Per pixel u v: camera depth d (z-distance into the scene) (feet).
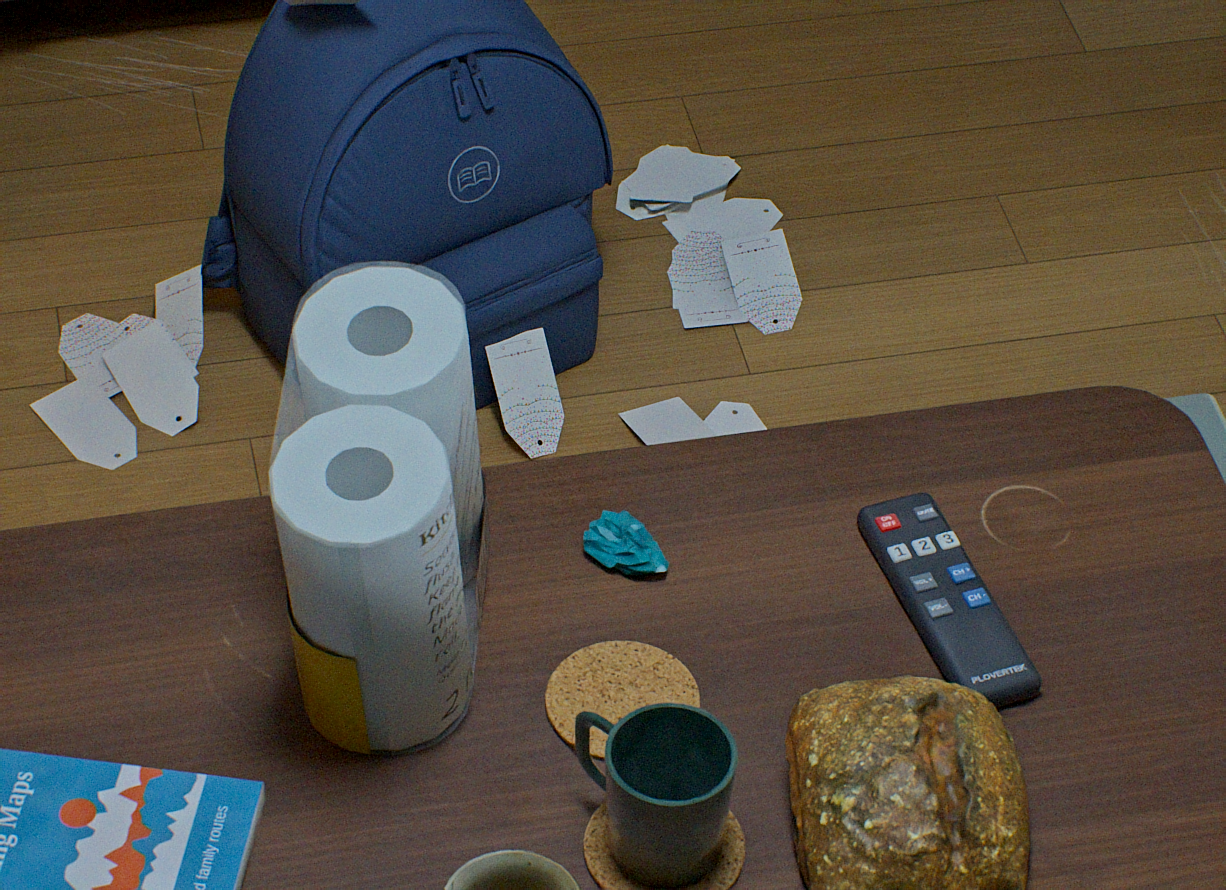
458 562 6.144
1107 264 9.666
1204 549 6.923
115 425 8.975
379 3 8.503
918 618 6.677
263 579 6.749
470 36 8.548
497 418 9.075
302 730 6.452
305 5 8.497
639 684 6.552
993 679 6.539
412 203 8.599
